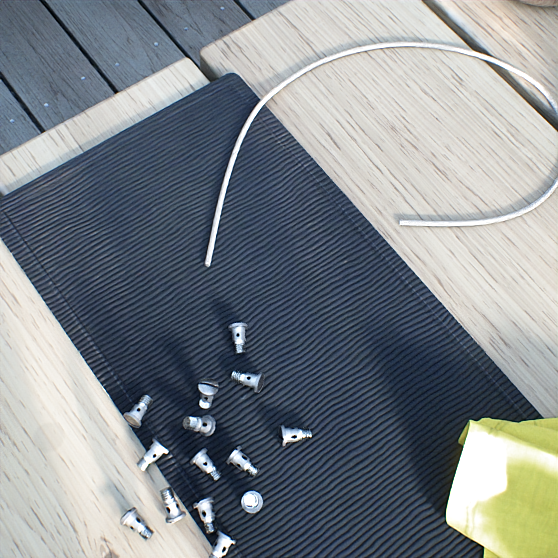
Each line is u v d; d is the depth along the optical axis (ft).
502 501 1.400
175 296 1.601
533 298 1.625
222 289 1.609
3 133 4.721
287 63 1.848
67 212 1.672
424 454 1.485
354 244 1.655
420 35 1.889
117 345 1.557
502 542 1.379
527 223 1.693
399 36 1.886
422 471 1.472
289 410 1.513
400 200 1.710
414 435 1.499
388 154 1.755
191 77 1.827
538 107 1.842
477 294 1.626
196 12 5.113
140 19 5.080
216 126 1.764
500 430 1.478
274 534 1.423
